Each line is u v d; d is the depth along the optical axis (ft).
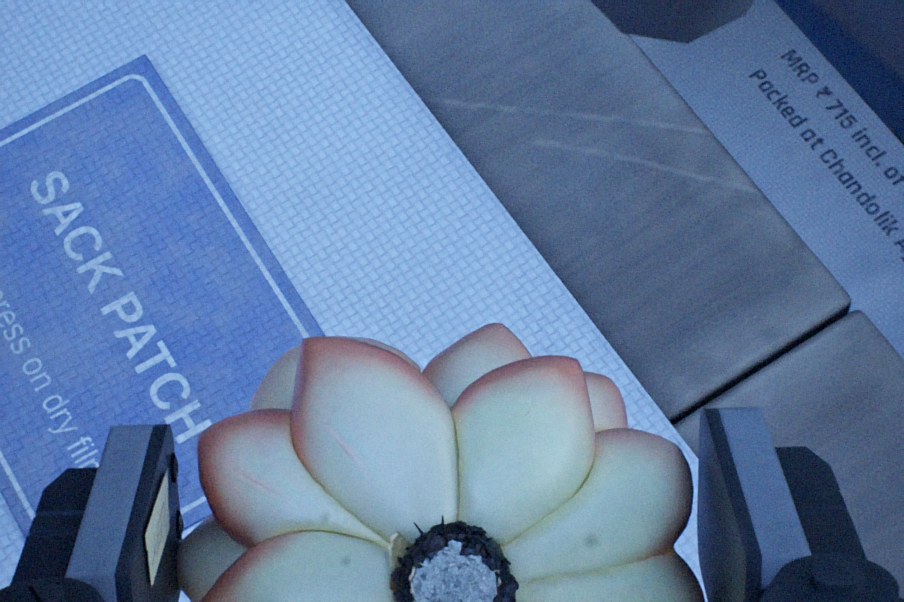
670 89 1.816
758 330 1.705
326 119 1.816
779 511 0.709
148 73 1.844
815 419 1.667
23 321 1.742
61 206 1.789
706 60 3.885
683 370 1.694
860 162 3.764
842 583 0.649
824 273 1.725
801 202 3.736
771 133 3.805
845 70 2.203
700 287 1.726
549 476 0.743
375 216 1.769
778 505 0.713
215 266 1.752
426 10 1.870
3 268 1.766
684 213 1.759
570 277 1.739
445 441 0.744
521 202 1.775
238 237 1.763
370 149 1.799
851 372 1.683
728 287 1.725
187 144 1.808
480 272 1.737
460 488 0.737
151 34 1.870
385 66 1.835
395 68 1.833
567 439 0.749
